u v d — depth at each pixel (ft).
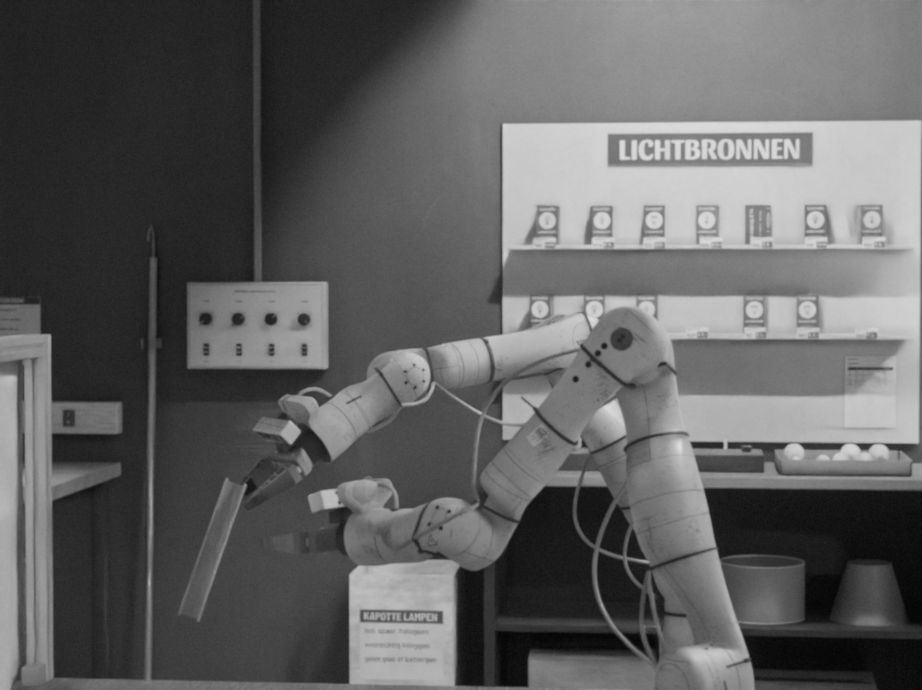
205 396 19.828
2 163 19.968
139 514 19.946
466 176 19.463
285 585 19.809
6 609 12.016
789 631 17.879
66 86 19.868
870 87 19.008
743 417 19.196
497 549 8.122
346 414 9.445
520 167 19.343
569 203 19.303
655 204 19.213
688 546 7.784
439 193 19.498
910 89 18.968
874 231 18.731
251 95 19.666
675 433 7.979
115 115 19.824
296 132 19.631
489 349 9.842
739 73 19.139
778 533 19.161
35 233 19.957
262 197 19.692
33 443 12.263
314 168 19.624
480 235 19.469
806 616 18.542
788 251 19.091
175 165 19.776
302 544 8.498
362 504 8.418
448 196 19.489
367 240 19.593
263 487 9.209
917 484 17.611
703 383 19.226
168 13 19.727
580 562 19.380
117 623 20.012
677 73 19.203
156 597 19.958
